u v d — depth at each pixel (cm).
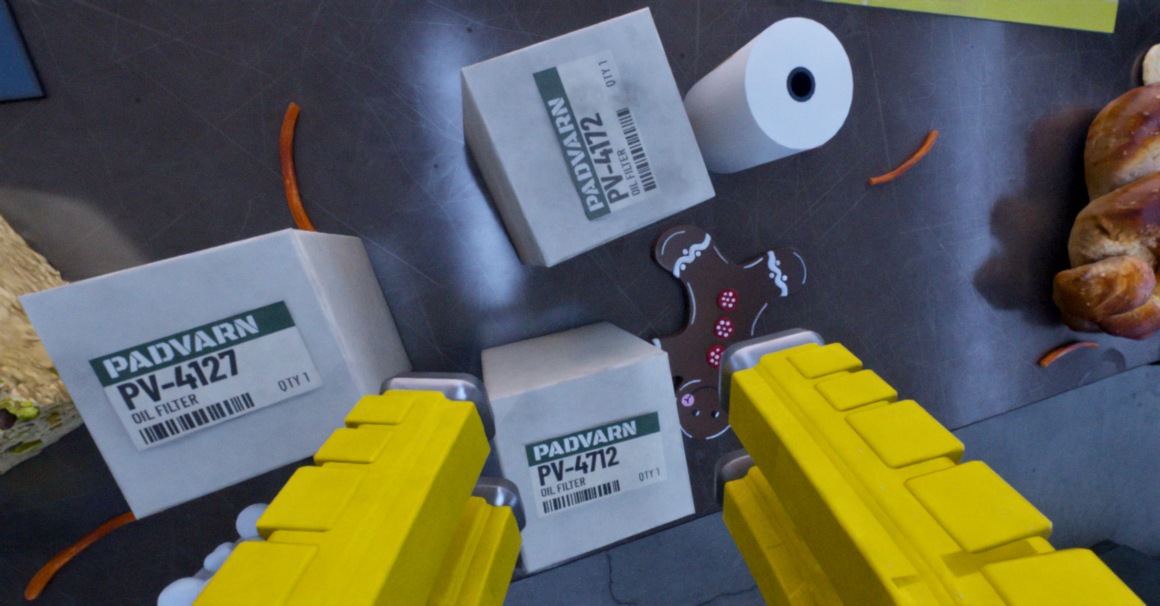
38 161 22.6
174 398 16.3
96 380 15.8
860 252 36.4
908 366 39.1
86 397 15.7
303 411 17.6
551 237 19.3
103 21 22.7
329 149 25.9
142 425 16.2
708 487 35.1
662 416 21.7
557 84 18.6
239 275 16.6
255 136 24.9
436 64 26.9
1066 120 40.8
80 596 25.1
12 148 22.3
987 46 37.5
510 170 18.6
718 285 32.5
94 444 24.5
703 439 33.6
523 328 30.0
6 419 17.8
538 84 18.4
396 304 27.7
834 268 35.9
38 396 18.4
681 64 30.8
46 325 15.3
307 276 17.1
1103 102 41.8
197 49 23.8
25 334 19.7
